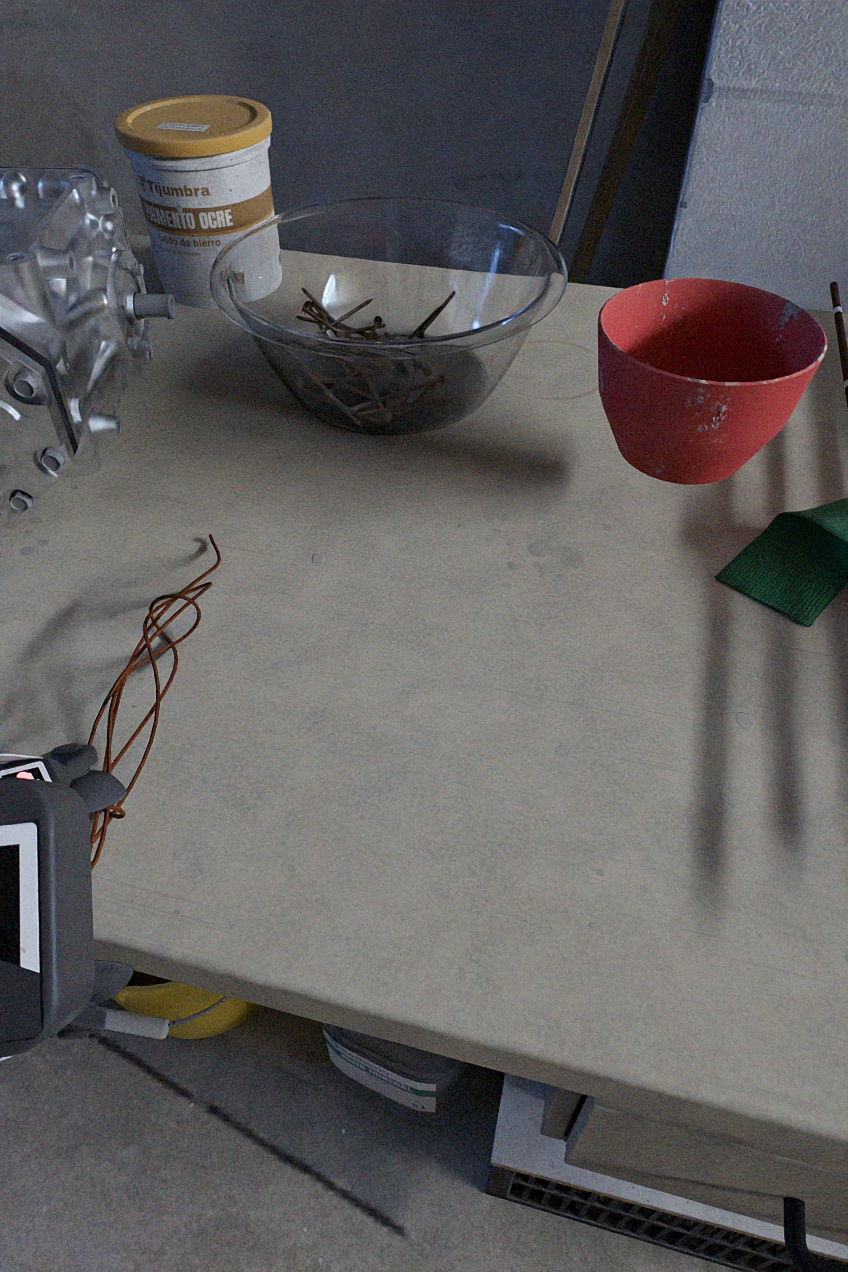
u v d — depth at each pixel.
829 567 0.529
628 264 1.787
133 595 0.517
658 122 1.592
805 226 1.241
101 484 0.594
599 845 0.400
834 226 1.231
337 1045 0.852
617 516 0.569
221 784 0.424
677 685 0.467
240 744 0.440
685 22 1.476
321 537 0.554
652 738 0.443
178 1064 0.987
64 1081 0.975
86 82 1.804
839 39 1.081
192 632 0.495
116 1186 0.904
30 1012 0.163
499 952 0.365
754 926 0.373
